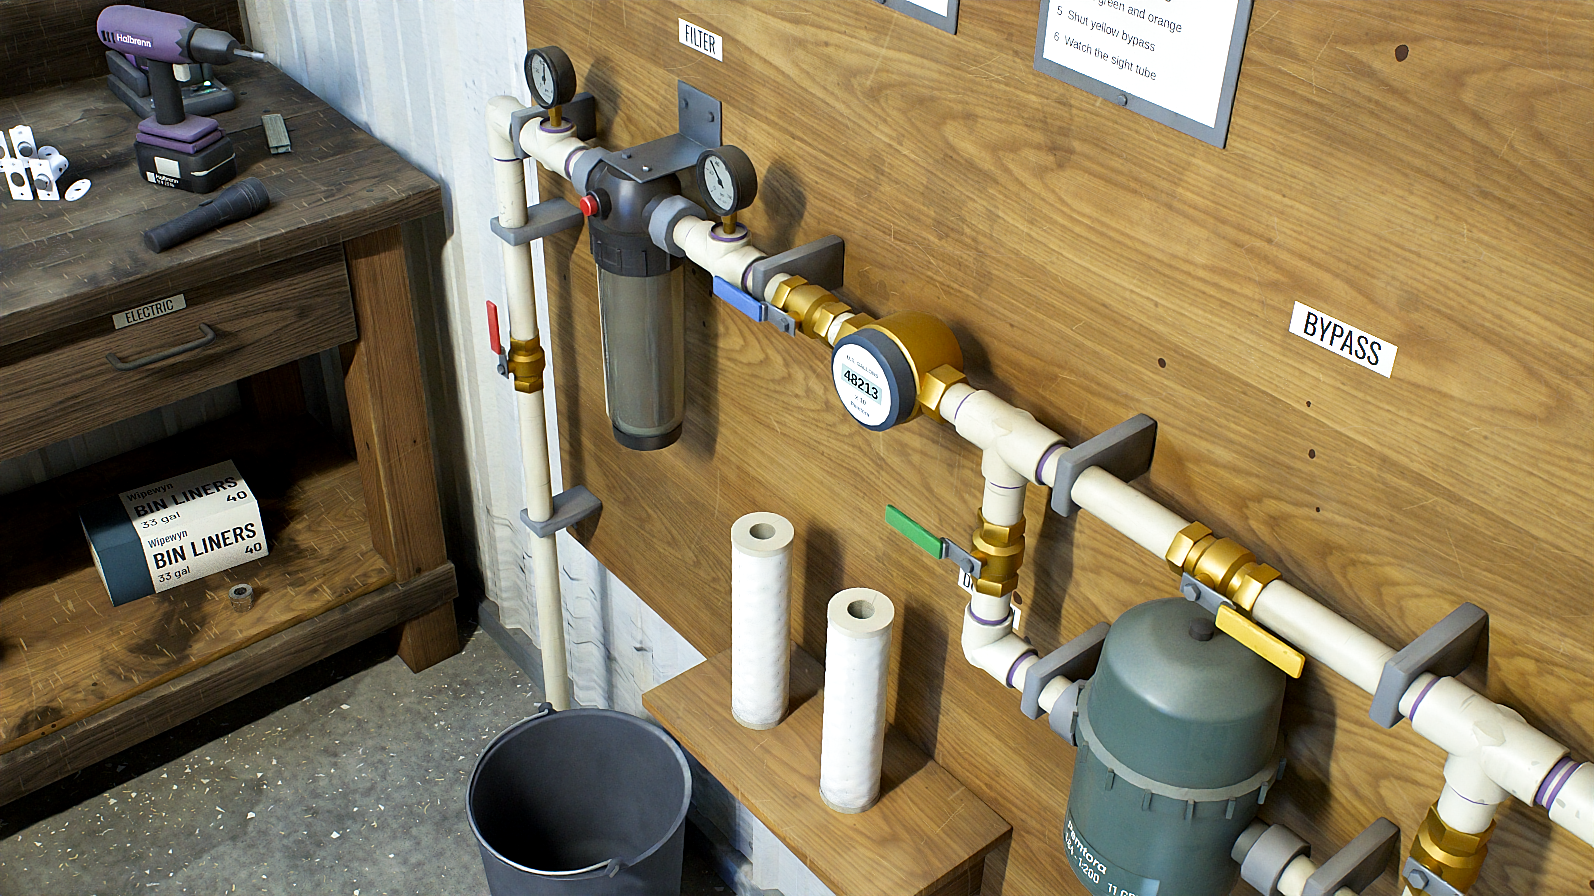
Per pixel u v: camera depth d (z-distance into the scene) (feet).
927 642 5.197
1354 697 3.809
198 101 7.388
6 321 5.954
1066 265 4.049
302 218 6.632
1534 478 3.210
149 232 6.299
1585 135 2.874
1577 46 2.827
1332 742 3.920
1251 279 3.595
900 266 4.589
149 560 7.789
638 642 7.330
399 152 7.483
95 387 6.458
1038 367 4.275
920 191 4.397
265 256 6.535
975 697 5.092
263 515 8.443
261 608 7.832
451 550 8.949
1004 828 5.178
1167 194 3.700
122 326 6.408
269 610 7.822
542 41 5.763
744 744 5.459
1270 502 3.795
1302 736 3.995
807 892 6.892
